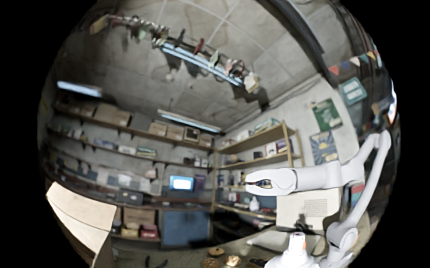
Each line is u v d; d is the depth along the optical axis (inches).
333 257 4.56
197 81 64.50
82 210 6.35
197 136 108.17
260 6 26.26
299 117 56.45
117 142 80.45
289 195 22.97
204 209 77.11
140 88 67.57
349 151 31.68
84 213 6.26
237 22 33.82
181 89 70.34
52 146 38.24
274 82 61.20
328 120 42.23
